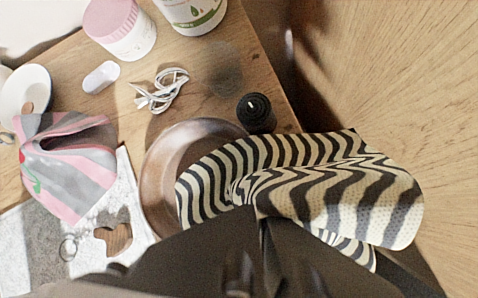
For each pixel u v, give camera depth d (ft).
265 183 0.412
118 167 1.037
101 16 0.986
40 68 1.196
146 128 1.055
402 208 0.347
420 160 0.859
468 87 0.530
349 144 0.828
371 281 0.218
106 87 1.156
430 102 0.679
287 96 3.217
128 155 1.052
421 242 1.146
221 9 1.014
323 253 0.255
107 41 0.991
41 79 1.231
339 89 1.394
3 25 1.176
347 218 0.340
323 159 0.808
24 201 1.153
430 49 0.594
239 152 0.863
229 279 0.206
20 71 1.229
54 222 1.068
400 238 0.349
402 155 0.978
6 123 1.186
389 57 0.781
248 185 0.492
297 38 1.817
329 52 1.294
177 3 0.882
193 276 0.185
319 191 0.357
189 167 0.954
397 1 0.634
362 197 0.353
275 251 0.248
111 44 1.020
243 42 1.016
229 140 0.929
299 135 0.879
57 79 1.251
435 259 1.067
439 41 0.556
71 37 1.286
